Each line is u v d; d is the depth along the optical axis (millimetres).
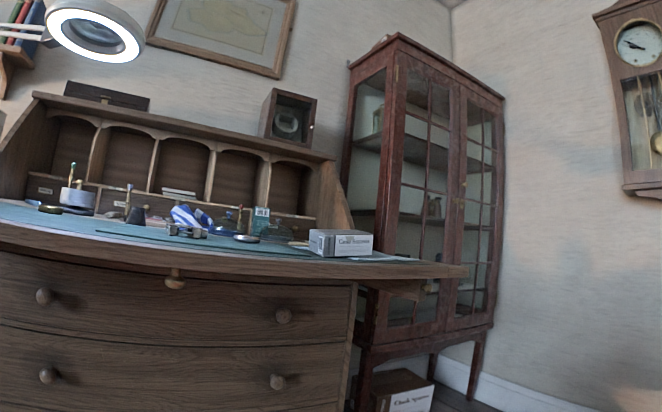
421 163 1542
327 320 774
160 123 797
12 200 507
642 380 715
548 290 1163
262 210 863
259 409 659
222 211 912
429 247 1594
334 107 1397
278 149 983
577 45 1157
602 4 1029
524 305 1247
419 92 1459
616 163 984
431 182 1631
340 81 1424
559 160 1217
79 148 839
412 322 1070
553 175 1236
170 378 565
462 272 525
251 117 1198
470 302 1512
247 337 665
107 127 775
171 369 569
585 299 1009
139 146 949
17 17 638
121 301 535
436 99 1507
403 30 1675
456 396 1347
